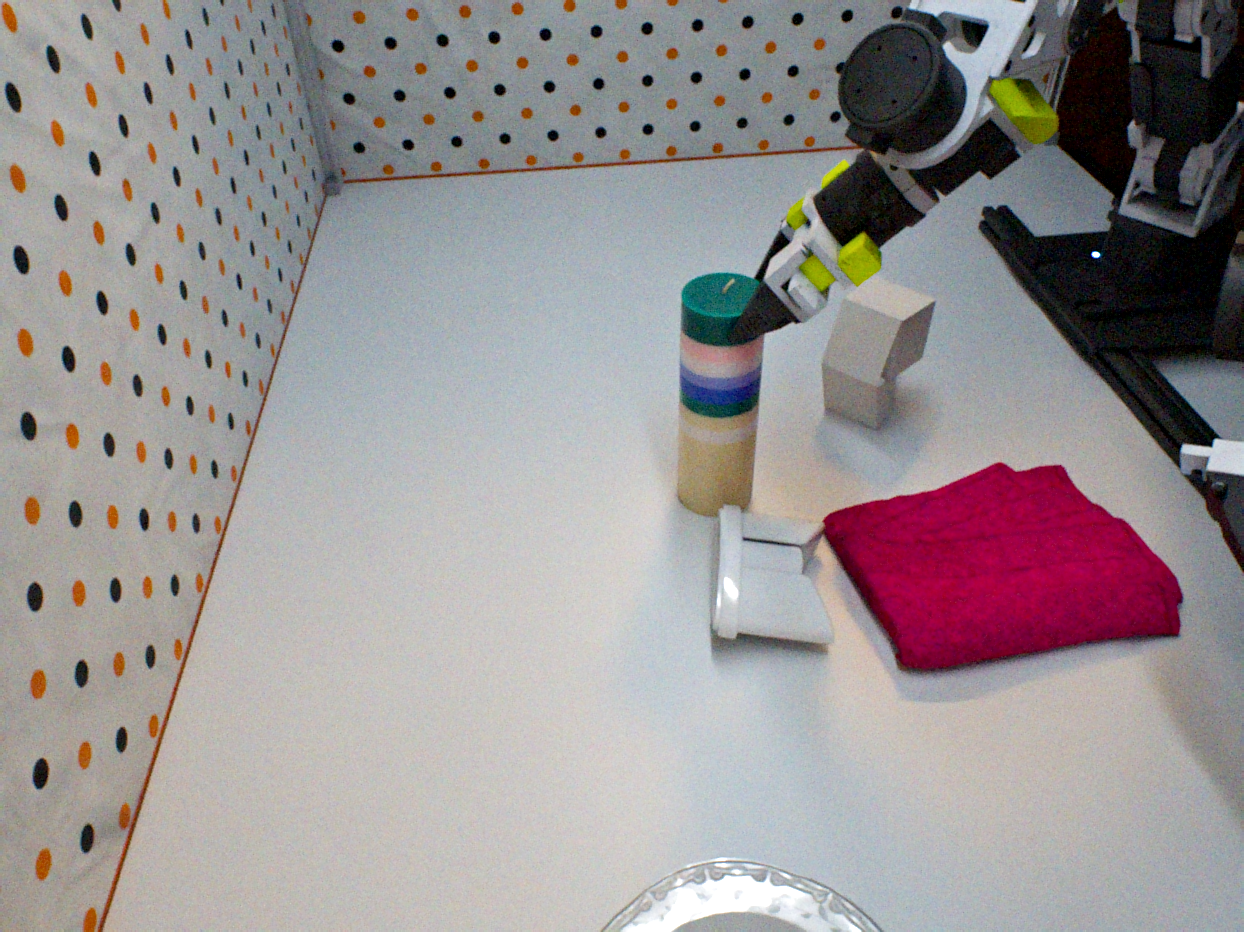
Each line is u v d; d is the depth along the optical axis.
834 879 0.591
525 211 1.295
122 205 0.692
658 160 1.402
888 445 0.902
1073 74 2.137
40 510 0.551
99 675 0.602
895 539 0.767
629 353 1.031
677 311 1.092
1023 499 0.810
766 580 0.719
